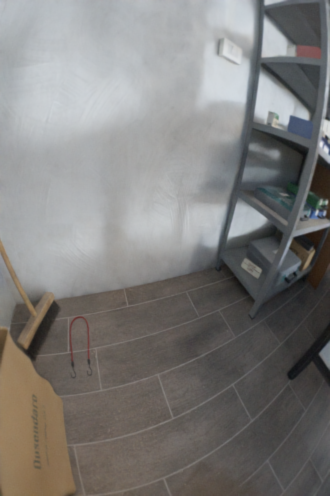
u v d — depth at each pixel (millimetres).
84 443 392
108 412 502
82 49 405
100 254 830
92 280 881
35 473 144
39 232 650
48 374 541
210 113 703
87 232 747
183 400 577
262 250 1039
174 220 911
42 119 466
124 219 800
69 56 398
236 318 909
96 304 872
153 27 444
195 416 529
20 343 499
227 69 619
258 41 556
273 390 588
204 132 741
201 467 378
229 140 807
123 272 937
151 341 766
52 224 664
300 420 446
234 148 842
